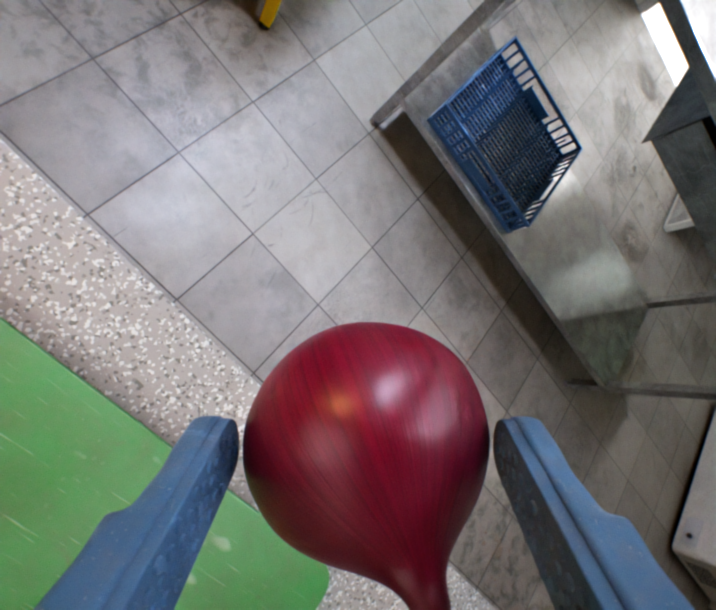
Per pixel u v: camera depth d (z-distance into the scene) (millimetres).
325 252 1354
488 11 992
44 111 1013
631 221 2295
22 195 249
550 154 1648
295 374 102
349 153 1432
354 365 98
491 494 1615
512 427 105
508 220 1449
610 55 2340
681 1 755
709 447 2360
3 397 228
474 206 1455
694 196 1055
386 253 1472
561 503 81
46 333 249
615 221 2216
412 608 90
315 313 1318
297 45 1370
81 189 1036
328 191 1379
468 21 1036
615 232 2207
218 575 274
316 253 1338
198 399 287
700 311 2603
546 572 82
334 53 1438
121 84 1102
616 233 2211
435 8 1697
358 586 333
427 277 1553
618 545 72
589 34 2252
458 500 98
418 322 1514
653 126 1038
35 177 253
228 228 1207
